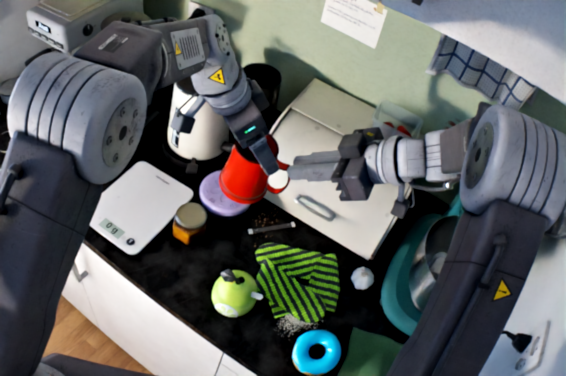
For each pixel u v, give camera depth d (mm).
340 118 977
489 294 239
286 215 995
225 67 569
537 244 226
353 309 807
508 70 657
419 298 693
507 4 376
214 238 959
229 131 1112
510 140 238
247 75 1102
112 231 958
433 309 284
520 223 234
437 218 909
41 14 1108
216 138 1055
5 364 302
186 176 1091
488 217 247
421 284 678
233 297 772
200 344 904
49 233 316
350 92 1047
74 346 1620
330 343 728
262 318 814
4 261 320
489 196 249
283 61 1150
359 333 763
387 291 797
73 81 325
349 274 869
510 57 403
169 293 866
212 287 872
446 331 250
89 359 1580
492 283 239
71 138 314
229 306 776
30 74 335
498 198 245
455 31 448
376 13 882
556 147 227
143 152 1152
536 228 227
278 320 808
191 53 476
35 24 1128
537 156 227
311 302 822
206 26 528
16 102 332
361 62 980
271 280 861
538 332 429
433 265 792
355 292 836
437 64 770
